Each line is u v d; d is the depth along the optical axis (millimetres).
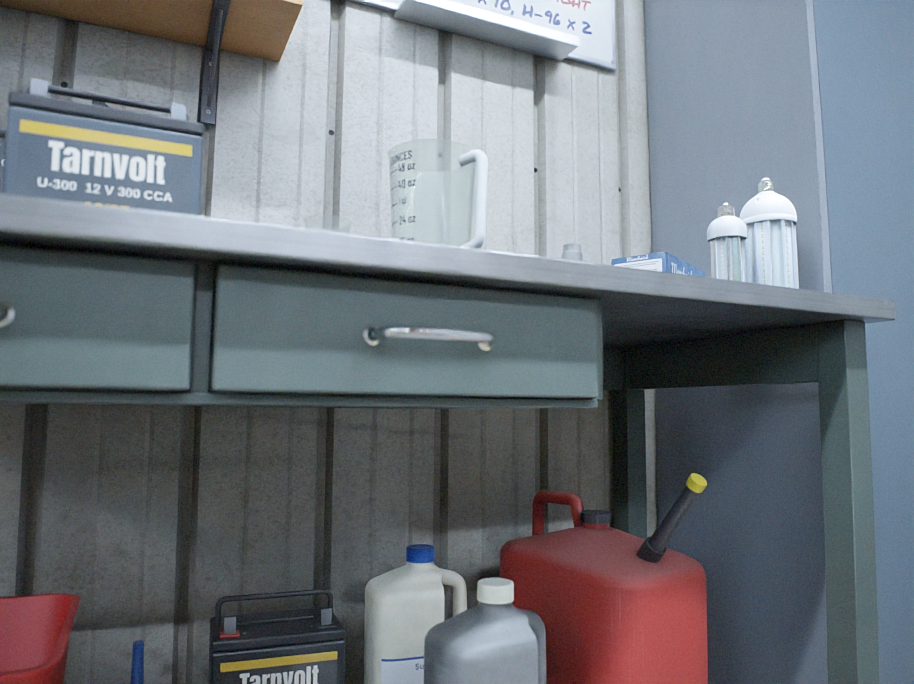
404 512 1271
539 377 762
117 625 1052
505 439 1376
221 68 1201
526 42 1441
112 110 727
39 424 1049
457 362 721
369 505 1244
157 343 598
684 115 1499
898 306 1250
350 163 1289
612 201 1550
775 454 1239
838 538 981
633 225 1569
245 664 976
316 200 1254
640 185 1590
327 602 1201
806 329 1059
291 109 1249
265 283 643
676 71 1528
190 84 1176
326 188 1284
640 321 1036
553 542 1104
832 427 1001
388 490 1261
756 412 1283
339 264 648
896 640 1165
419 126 1358
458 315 727
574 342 787
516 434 1389
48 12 1075
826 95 1217
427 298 713
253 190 1207
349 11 1317
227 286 628
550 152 1489
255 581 1147
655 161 1580
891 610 1166
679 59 1520
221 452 1143
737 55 1365
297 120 1253
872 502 983
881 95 1292
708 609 1362
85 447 1057
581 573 989
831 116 1218
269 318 642
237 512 1145
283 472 1184
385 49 1342
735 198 1356
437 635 839
